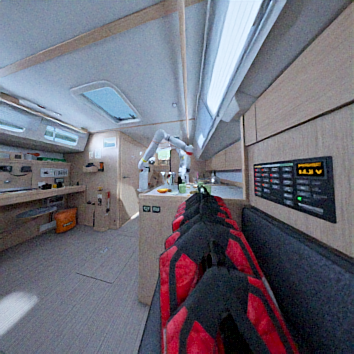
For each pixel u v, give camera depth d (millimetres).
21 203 1150
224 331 245
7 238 1057
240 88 427
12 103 797
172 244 258
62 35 445
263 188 406
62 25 415
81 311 574
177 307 177
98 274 782
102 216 1357
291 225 300
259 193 425
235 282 198
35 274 785
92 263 877
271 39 268
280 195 333
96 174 1514
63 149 1406
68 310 578
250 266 235
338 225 207
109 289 681
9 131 906
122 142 1528
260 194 419
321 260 202
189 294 191
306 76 247
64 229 1342
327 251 211
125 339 476
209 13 370
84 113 1036
